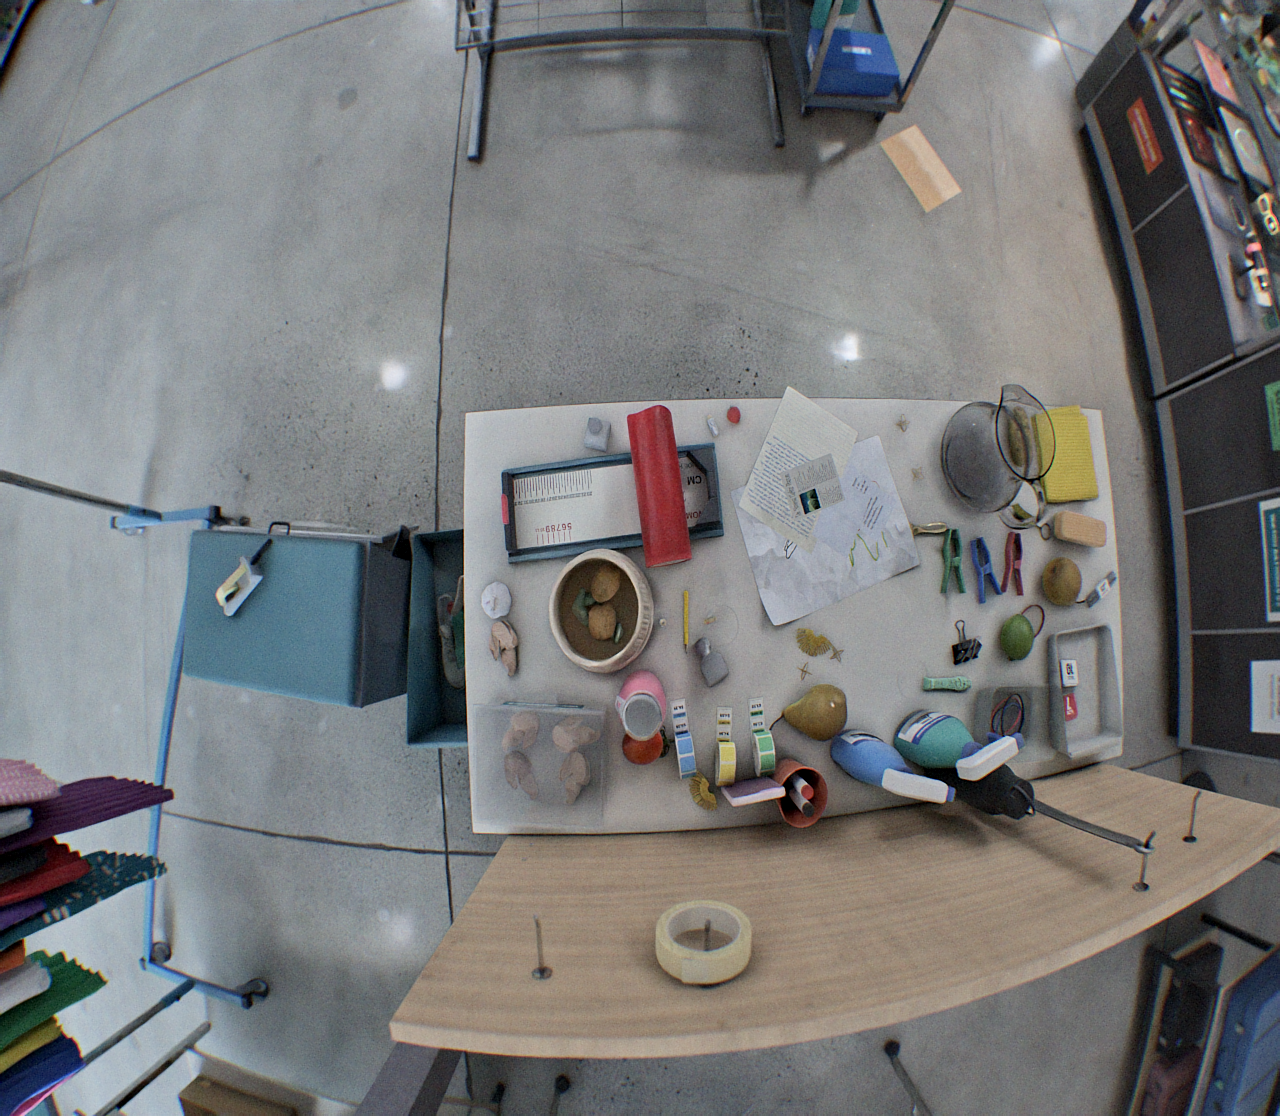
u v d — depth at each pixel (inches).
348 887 67.76
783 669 37.06
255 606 53.09
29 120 83.07
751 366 73.94
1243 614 53.22
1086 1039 64.25
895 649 37.13
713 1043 16.50
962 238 75.99
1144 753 68.72
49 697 69.62
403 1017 16.87
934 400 38.76
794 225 75.91
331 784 69.07
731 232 75.76
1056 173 77.61
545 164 76.90
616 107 77.84
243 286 75.72
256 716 69.82
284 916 67.18
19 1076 24.38
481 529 37.93
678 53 78.90
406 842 68.44
